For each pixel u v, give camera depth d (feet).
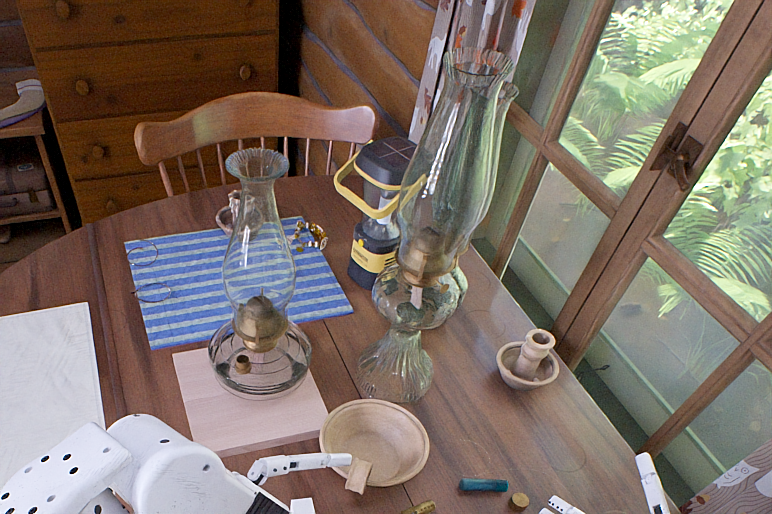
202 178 4.241
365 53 5.123
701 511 2.594
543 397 3.005
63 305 3.315
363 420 2.768
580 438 2.855
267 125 4.176
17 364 3.036
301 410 2.822
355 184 4.143
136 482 1.332
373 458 2.717
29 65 6.962
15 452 2.711
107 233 3.723
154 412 2.875
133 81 6.163
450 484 2.676
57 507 1.243
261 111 4.105
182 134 3.964
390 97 4.854
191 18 5.846
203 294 3.381
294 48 6.891
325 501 2.604
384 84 4.904
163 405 2.903
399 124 4.870
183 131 3.958
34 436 2.768
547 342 2.870
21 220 7.276
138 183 7.082
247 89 6.545
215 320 3.255
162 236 3.694
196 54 6.120
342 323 3.290
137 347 3.135
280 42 7.331
